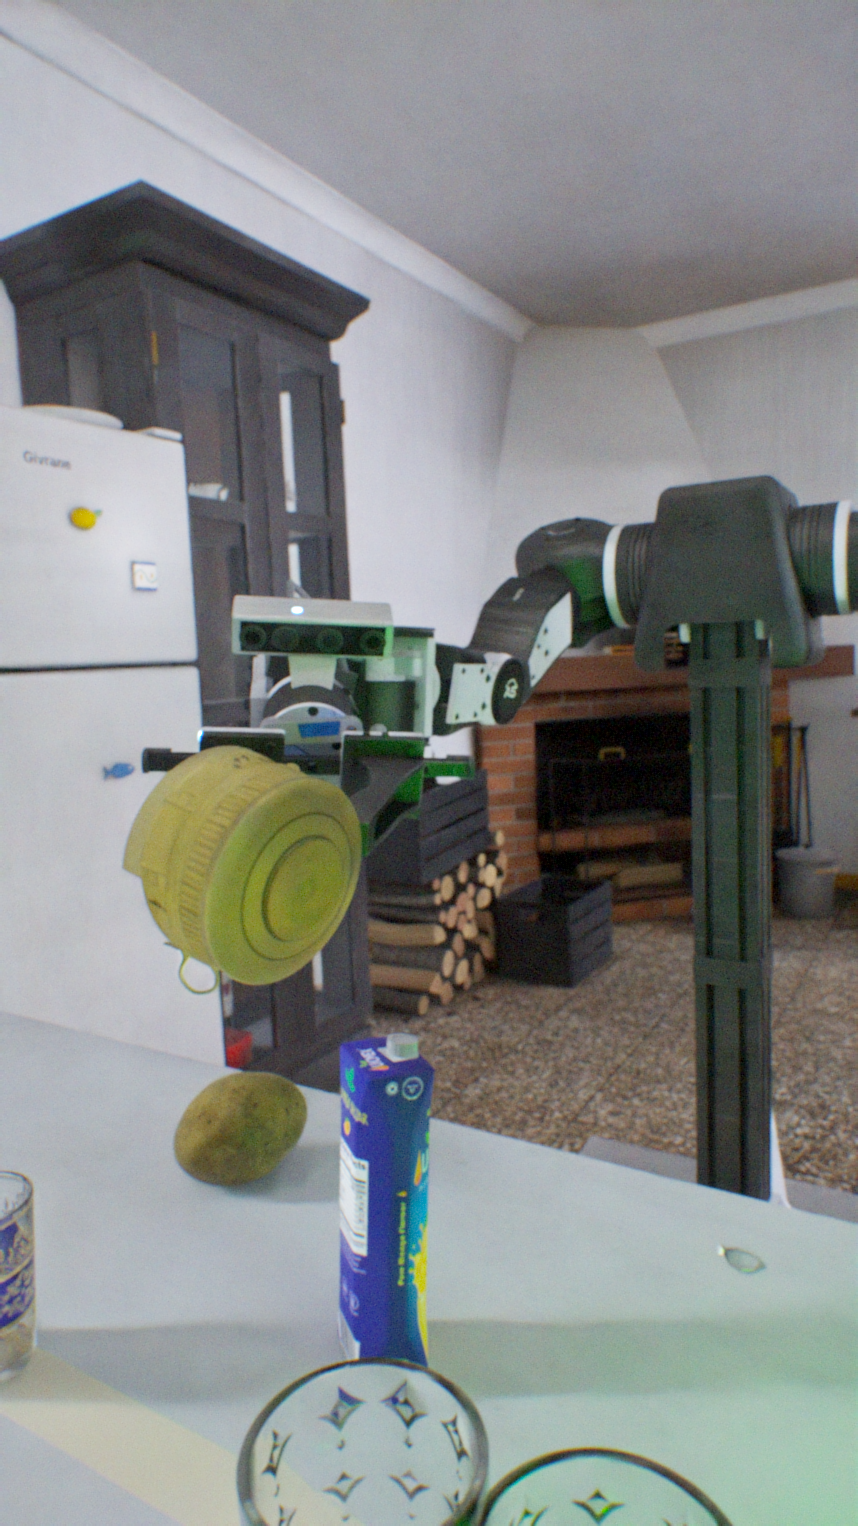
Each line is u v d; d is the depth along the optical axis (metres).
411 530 3.462
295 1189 0.642
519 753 3.862
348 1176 0.463
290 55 2.267
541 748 4.238
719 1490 0.399
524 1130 2.192
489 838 3.273
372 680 0.661
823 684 4.123
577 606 0.885
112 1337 0.506
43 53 2.091
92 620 1.452
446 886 3.012
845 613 0.817
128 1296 0.539
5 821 1.331
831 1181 1.930
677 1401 0.447
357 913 2.474
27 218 2.085
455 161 2.784
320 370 2.301
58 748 1.403
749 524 0.802
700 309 4.106
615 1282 0.533
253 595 2.109
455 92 2.443
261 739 0.481
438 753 3.656
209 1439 0.437
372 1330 0.457
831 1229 0.572
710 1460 0.414
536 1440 0.428
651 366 4.308
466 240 3.321
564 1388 0.458
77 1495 0.410
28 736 1.360
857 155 2.845
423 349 3.506
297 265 2.125
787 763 4.022
